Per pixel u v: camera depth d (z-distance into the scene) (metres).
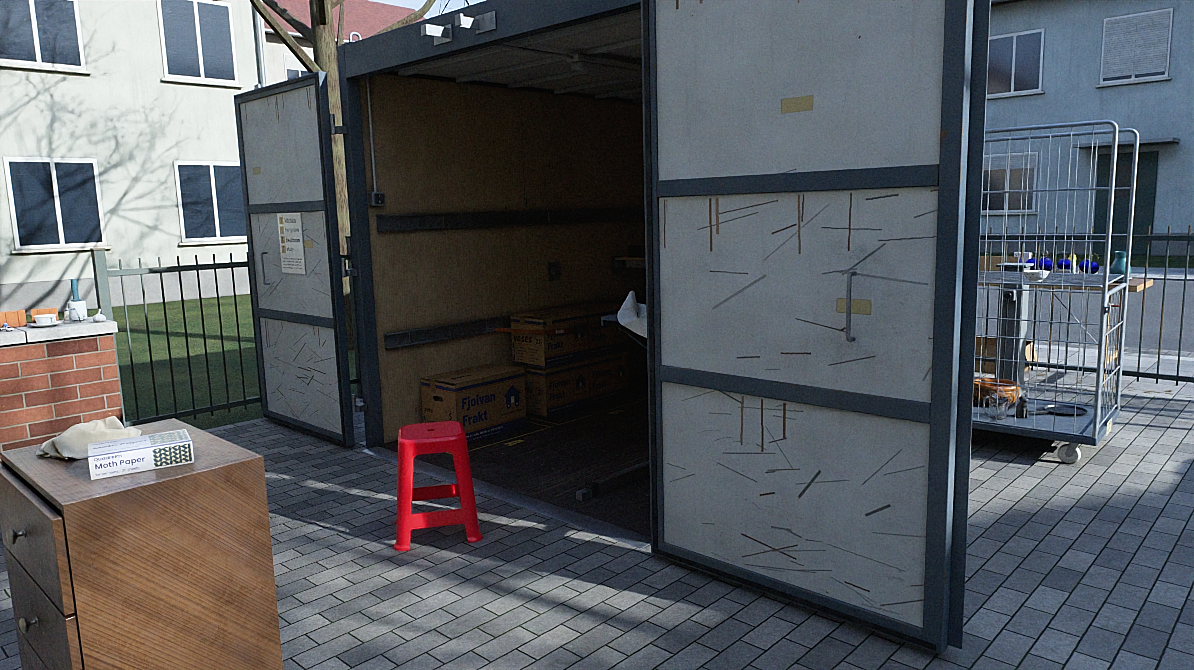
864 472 2.501
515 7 3.450
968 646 2.471
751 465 2.790
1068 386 5.803
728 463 2.857
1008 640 2.498
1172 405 5.203
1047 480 3.895
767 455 2.739
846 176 2.403
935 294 2.267
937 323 2.273
